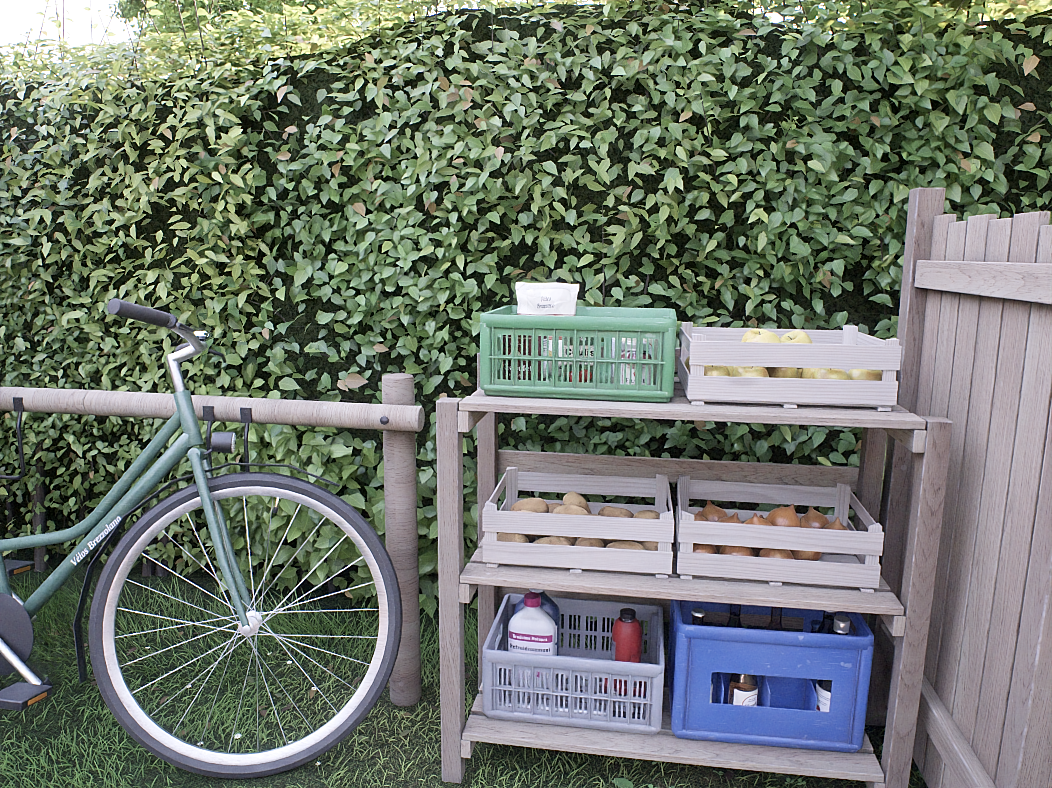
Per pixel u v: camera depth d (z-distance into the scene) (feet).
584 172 6.941
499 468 6.497
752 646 5.179
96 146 7.343
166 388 8.130
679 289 6.962
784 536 5.008
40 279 7.716
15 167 7.437
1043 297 3.700
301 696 6.596
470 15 7.475
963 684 4.659
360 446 7.632
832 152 6.271
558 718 5.492
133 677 6.834
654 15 6.649
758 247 6.492
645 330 4.950
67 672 6.885
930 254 5.526
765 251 6.484
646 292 7.097
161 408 6.107
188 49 7.595
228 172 7.223
